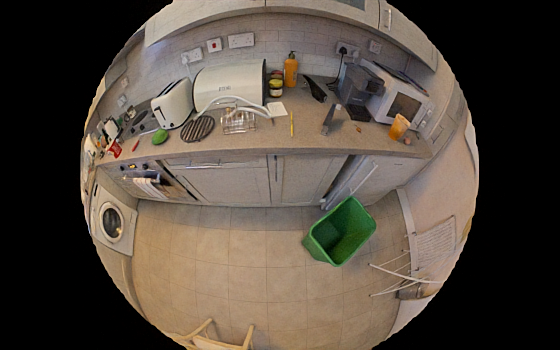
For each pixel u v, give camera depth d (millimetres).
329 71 782
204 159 640
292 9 342
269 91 703
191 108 648
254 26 524
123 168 591
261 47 650
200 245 1098
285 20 497
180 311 650
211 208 1305
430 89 441
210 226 1207
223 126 578
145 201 1275
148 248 974
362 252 1072
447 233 469
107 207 615
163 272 870
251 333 566
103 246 344
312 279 972
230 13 332
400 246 1042
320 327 679
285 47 655
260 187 877
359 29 475
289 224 1247
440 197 712
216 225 1217
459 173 455
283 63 749
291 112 635
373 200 1168
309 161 682
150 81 652
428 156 563
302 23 511
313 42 617
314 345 531
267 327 700
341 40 578
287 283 958
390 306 650
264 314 784
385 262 979
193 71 712
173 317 557
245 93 618
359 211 849
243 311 788
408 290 591
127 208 982
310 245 909
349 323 656
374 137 578
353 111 612
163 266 908
